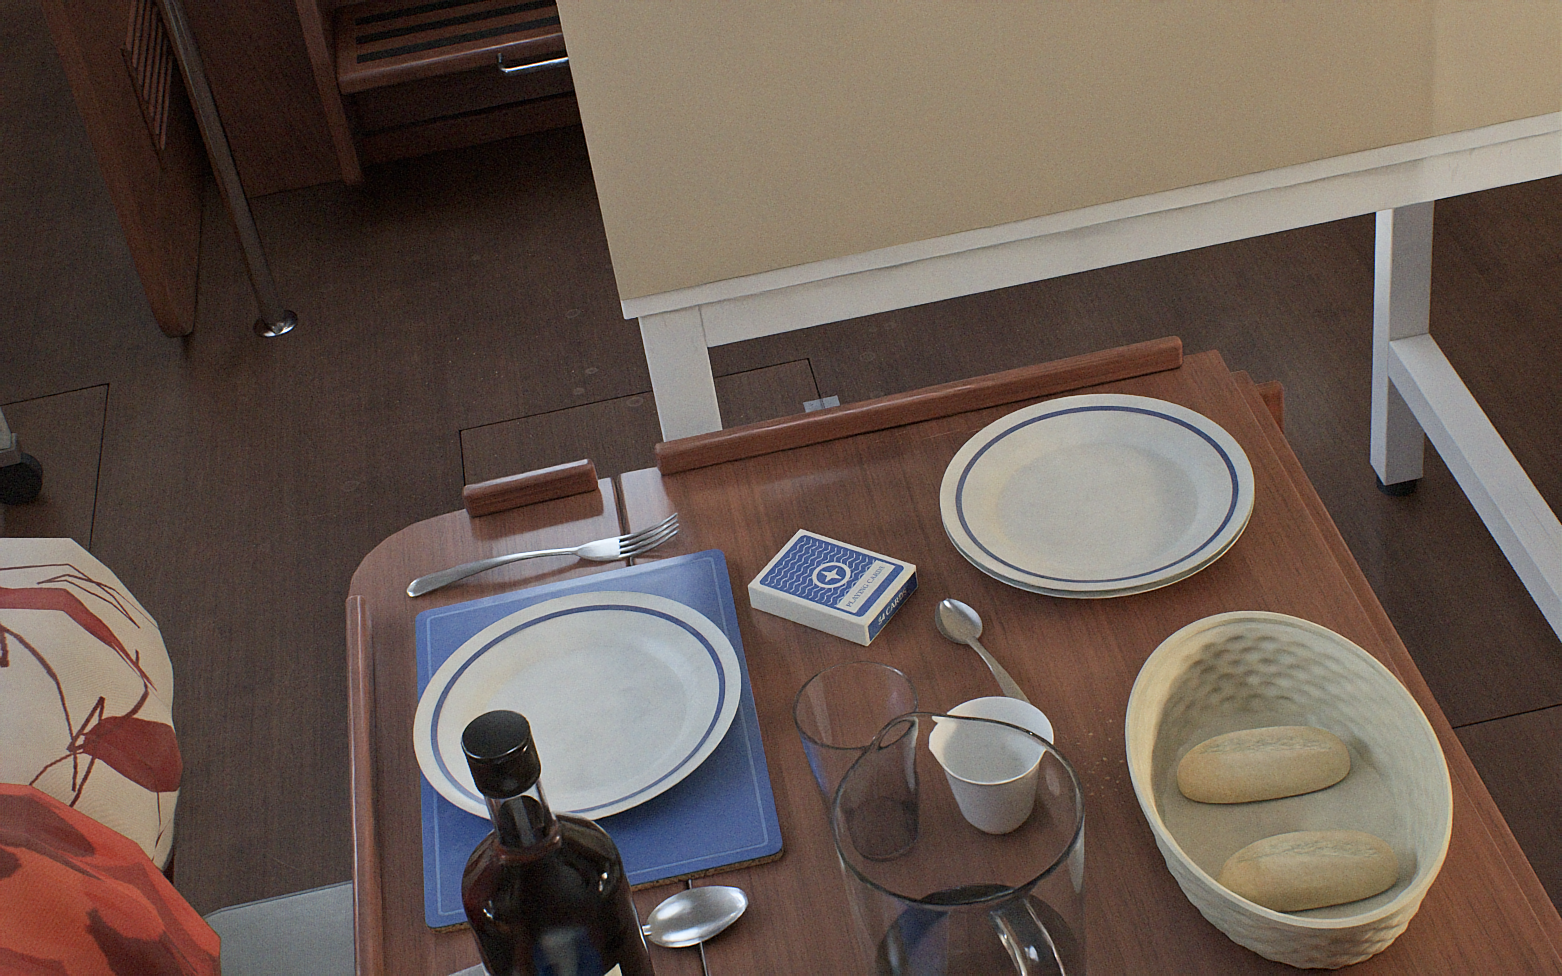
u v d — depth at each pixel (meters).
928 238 1.705
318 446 3.027
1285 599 1.503
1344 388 2.840
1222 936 1.295
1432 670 2.446
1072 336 2.999
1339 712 1.390
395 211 3.474
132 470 3.040
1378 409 2.619
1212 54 1.652
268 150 3.540
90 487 3.023
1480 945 1.267
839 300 1.743
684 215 1.660
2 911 1.158
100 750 1.375
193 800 2.538
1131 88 1.657
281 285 3.352
